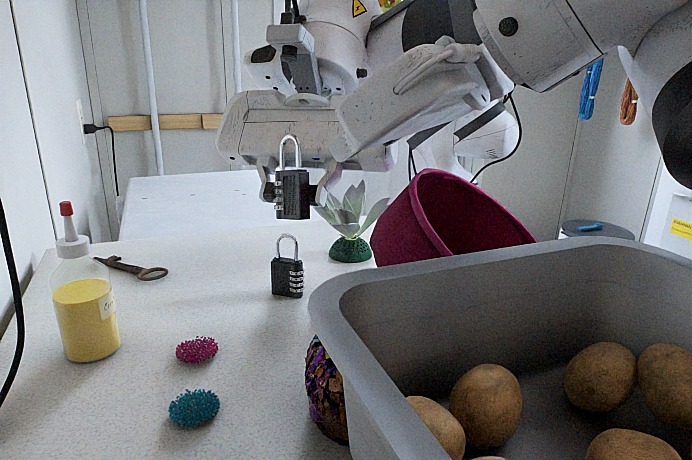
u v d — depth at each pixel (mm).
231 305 605
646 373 285
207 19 1636
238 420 418
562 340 355
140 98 1646
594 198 2365
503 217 552
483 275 309
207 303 608
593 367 298
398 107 297
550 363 357
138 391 449
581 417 314
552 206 2510
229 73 1717
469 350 322
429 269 295
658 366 281
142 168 1727
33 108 830
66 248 453
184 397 432
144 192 1235
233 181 1355
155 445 389
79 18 1499
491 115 1016
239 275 685
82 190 1267
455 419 264
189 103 1708
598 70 1963
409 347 302
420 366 310
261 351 515
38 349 506
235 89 1686
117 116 1619
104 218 1640
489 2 306
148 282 658
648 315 331
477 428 269
